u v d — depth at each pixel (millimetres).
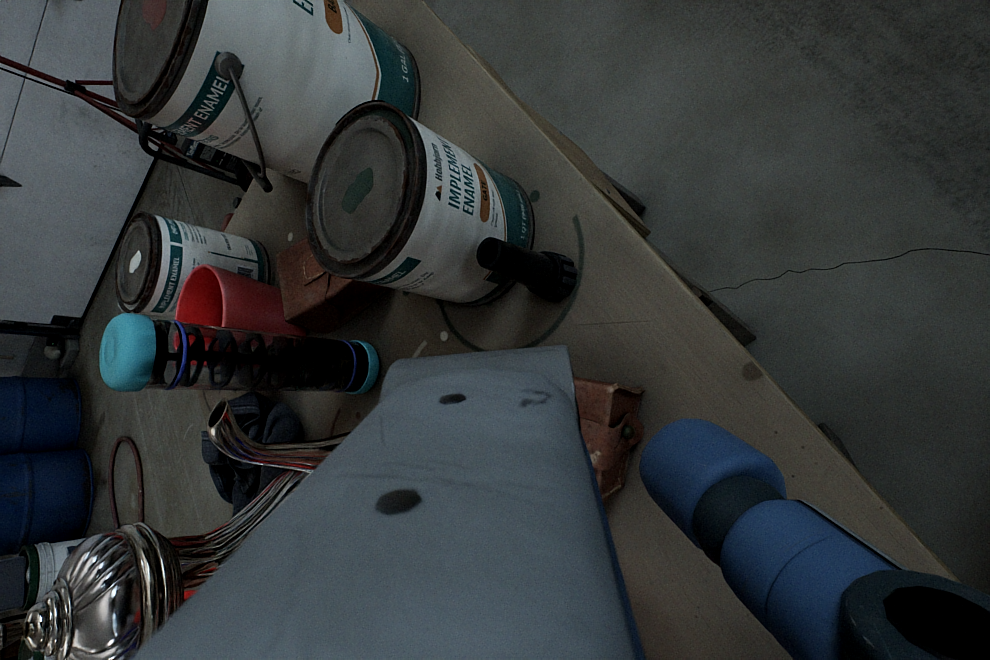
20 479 2821
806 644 72
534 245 370
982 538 735
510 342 376
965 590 66
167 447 2462
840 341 858
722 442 107
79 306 3340
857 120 870
